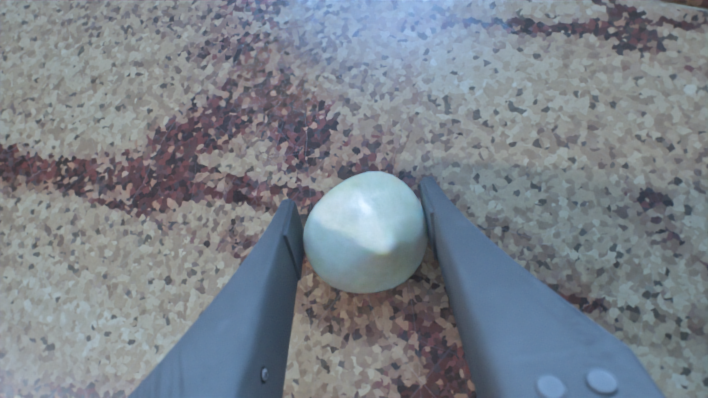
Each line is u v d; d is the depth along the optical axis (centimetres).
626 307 13.6
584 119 15.1
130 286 16.0
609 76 15.3
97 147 17.5
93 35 18.8
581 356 6.8
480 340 7.7
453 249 10.0
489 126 15.5
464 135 15.5
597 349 6.9
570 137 15.0
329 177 15.9
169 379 7.9
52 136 17.9
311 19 17.5
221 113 17.1
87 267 16.4
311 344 14.6
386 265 12.5
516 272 8.9
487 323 7.8
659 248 13.9
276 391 9.5
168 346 15.3
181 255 16.0
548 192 14.7
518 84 15.7
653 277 13.7
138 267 16.1
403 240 12.4
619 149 14.7
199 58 17.8
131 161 17.1
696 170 14.2
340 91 16.6
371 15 17.1
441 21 16.7
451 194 15.1
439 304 14.4
